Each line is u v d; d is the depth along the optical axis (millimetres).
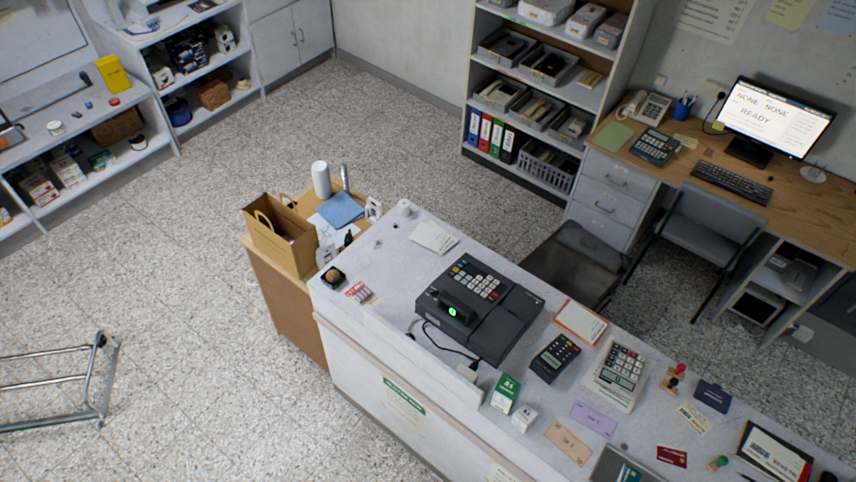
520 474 1693
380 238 2067
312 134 3854
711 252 2645
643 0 2414
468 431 1775
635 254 3219
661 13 2657
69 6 3154
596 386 1692
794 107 2400
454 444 1978
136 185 3489
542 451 1568
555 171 3298
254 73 3958
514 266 1996
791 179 2564
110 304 2913
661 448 1581
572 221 2907
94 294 2952
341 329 2001
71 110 3100
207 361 2714
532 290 1929
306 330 2418
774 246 2421
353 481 2366
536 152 3611
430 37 3720
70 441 2447
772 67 2490
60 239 3191
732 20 2475
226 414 2543
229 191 3474
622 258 2753
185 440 2462
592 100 2895
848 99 2377
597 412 1643
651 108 2819
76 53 3316
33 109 3074
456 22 3497
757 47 2480
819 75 2391
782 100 2415
